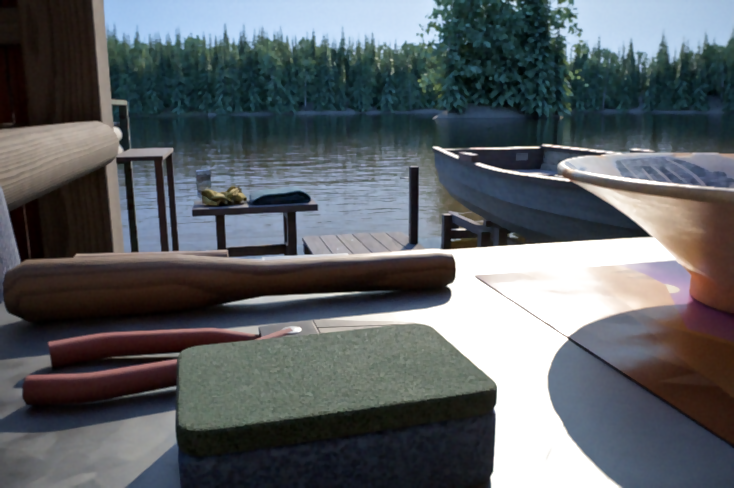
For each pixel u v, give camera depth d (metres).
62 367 0.287
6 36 1.212
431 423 0.185
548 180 2.864
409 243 4.675
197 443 0.165
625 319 0.344
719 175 0.455
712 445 0.215
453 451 0.188
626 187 0.300
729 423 0.228
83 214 1.103
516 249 0.523
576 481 0.196
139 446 0.219
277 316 0.358
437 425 0.185
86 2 1.035
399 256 0.398
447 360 0.210
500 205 3.486
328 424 0.174
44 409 0.246
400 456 0.183
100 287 0.342
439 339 0.230
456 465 0.189
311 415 0.174
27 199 0.605
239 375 0.200
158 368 0.257
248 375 0.200
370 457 0.180
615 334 0.322
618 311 0.358
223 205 3.522
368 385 0.192
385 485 0.183
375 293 0.401
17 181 0.544
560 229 2.917
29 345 0.314
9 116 1.278
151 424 0.234
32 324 0.346
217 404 0.180
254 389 0.189
